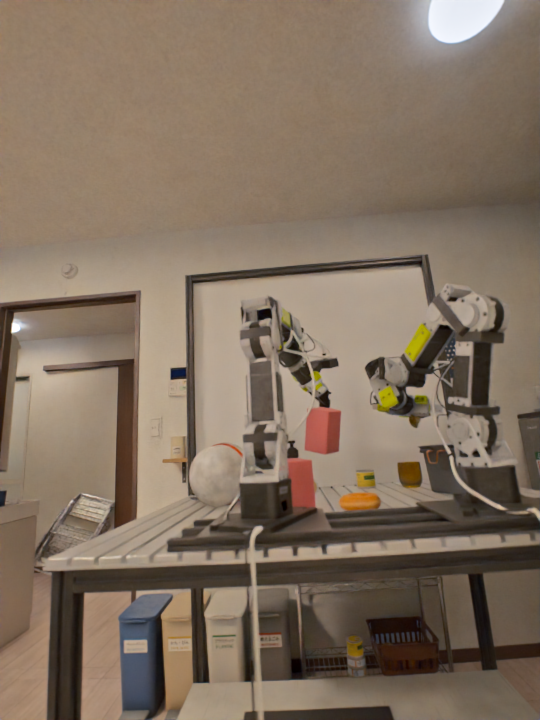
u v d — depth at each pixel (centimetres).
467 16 113.4
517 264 214.3
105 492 370.9
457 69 138.1
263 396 78.4
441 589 147.1
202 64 131.0
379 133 166.2
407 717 107.4
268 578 60.6
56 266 229.0
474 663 168.5
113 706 155.1
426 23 121.7
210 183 191.0
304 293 168.2
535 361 200.9
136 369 210.3
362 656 148.6
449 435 76.4
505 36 126.7
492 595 176.2
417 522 69.3
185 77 135.2
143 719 141.1
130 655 150.7
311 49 128.3
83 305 231.5
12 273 229.5
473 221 221.9
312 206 215.1
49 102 140.5
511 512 59.4
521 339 204.1
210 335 166.5
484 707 108.6
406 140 171.0
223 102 146.4
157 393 207.3
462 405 72.8
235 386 160.5
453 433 74.2
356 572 60.0
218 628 151.3
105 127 153.6
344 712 97.1
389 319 162.9
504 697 112.1
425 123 162.1
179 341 213.7
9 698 162.8
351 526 70.0
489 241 218.4
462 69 138.2
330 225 225.9
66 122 149.7
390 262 165.8
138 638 151.8
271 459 72.6
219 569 61.4
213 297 170.6
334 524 70.0
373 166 186.4
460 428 72.7
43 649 206.6
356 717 94.9
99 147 163.4
